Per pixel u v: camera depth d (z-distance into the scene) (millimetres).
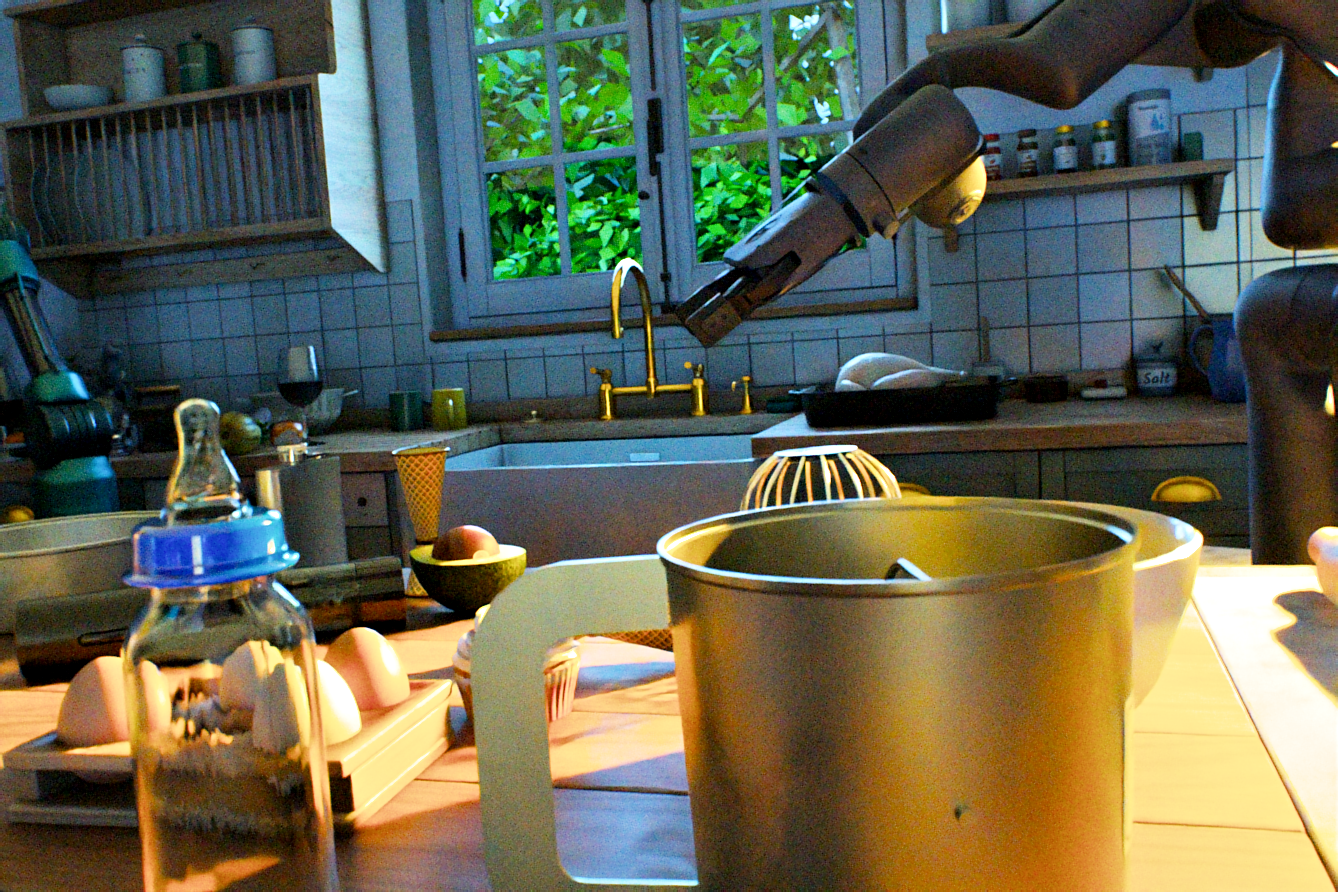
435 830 492
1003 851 282
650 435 2768
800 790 290
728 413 2787
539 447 2843
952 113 1056
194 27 3194
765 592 286
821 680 283
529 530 2335
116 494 2417
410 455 935
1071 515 357
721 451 2706
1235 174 2485
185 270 3243
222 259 3258
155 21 3229
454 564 847
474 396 3067
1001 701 278
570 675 625
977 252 2653
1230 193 2487
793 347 2807
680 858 451
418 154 3058
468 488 2364
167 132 3279
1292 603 752
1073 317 2606
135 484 2656
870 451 2125
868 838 284
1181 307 2538
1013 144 2607
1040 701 281
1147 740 538
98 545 925
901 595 273
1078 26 1116
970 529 384
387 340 3127
